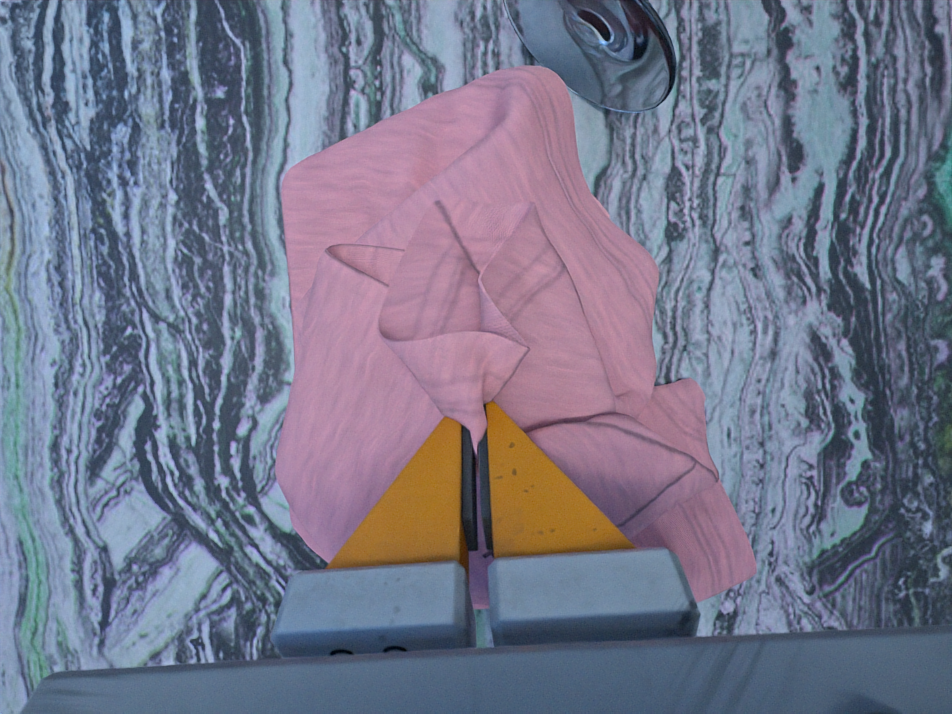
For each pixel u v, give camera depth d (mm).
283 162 180
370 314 138
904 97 172
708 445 183
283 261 182
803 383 181
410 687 57
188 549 192
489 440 104
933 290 177
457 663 59
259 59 177
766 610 187
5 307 187
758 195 176
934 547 184
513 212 143
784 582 186
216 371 186
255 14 176
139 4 177
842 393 180
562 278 134
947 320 178
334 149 169
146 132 180
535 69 156
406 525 88
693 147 176
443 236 143
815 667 54
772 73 173
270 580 192
